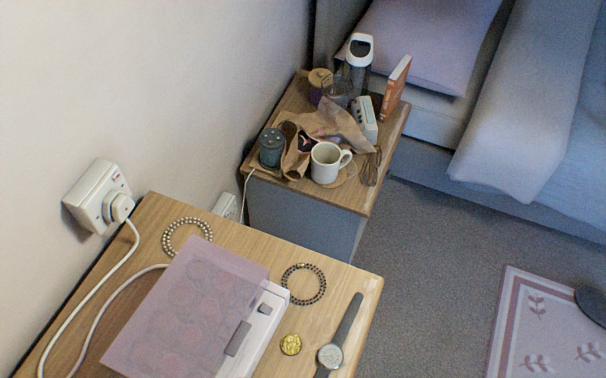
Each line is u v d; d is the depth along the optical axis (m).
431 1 1.682
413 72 1.583
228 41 1.065
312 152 1.283
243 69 1.197
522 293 1.813
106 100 0.739
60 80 0.639
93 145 0.747
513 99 1.469
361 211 1.307
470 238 1.933
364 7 1.867
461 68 1.545
